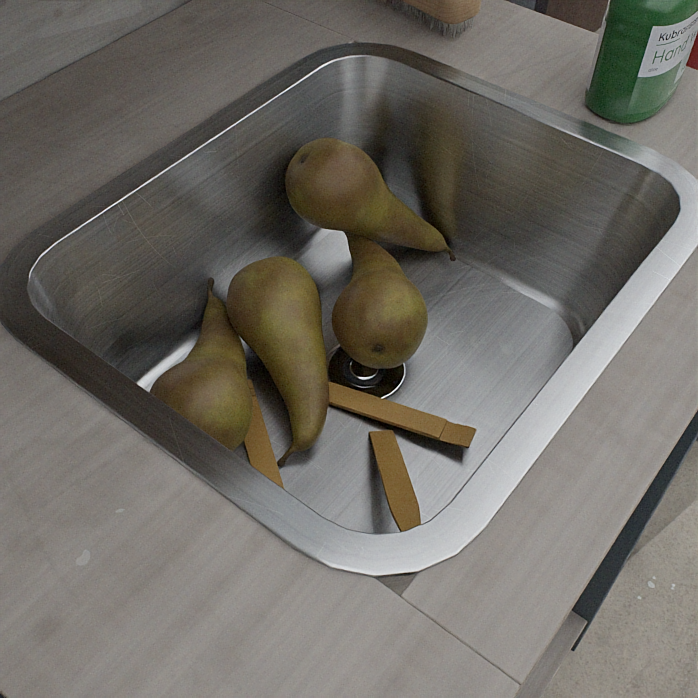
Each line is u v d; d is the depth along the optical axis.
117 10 0.603
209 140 0.526
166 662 0.316
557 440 0.384
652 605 1.186
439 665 0.316
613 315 0.431
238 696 0.308
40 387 0.400
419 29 0.623
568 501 0.363
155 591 0.334
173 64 0.588
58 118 0.544
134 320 0.531
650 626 1.166
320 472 0.509
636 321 0.429
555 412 0.390
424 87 0.586
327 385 0.525
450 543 0.346
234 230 0.575
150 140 0.530
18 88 0.568
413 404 0.544
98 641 0.321
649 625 1.167
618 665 1.130
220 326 0.550
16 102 0.555
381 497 0.498
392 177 0.642
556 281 0.596
